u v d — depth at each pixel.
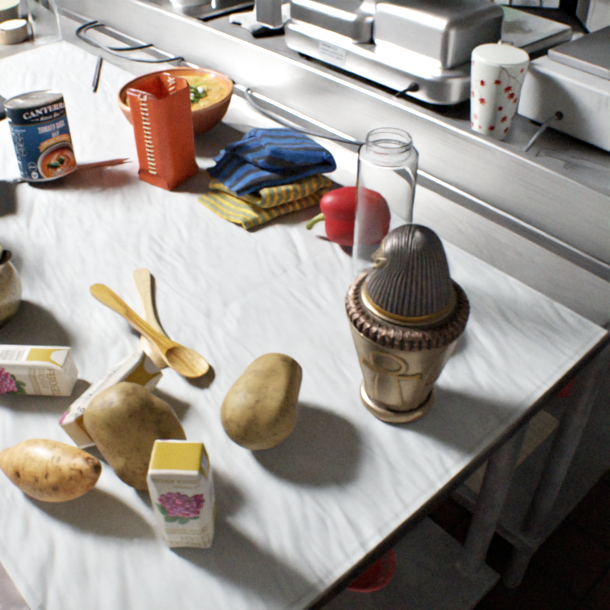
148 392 0.607
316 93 1.150
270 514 0.603
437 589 1.225
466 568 1.227
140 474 0.589
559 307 0.813
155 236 0.925
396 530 0.601
